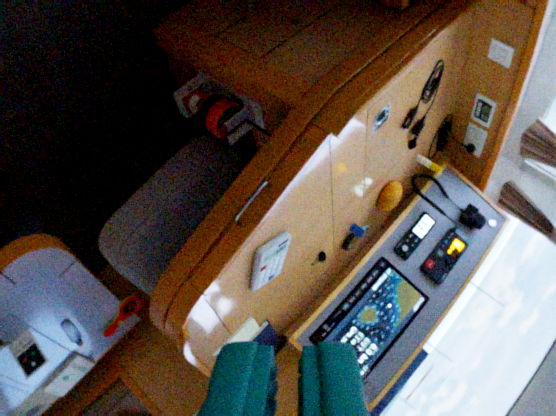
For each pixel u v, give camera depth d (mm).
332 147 997
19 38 1015
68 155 1373
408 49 1045
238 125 1247
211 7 1298
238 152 1267
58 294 1124
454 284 1508
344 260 1540
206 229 964
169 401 1465
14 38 1002
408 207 1607
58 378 1279
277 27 1189
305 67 1076
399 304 1453
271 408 75
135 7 1255
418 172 1667
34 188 1326
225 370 78
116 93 1393
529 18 1098
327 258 1389
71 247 1595
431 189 1651
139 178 1254
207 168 1197
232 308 1064
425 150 1584
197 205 1244
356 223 1417
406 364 1381
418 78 1167
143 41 1356
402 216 1591
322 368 78
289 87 1035
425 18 1126
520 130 1654
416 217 1599
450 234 1558
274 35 1168
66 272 1109
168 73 1518
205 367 1094
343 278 1584
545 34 1335
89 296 1231
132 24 1285
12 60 1034
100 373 1665
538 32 1092
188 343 946
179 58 1316
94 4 1139
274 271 1085
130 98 1438
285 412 1409
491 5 1170
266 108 1149
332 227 1271
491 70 1349
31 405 1249
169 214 1176
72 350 1292
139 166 1189
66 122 1298
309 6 1236
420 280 1505
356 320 1422
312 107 986
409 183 1649
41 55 1101
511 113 1387
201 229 968
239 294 1050
